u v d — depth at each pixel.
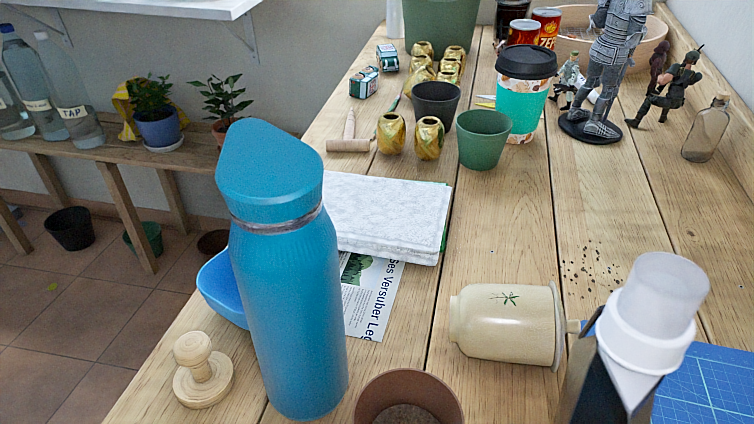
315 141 0.786
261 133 0.316
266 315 0.325
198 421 0.417
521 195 0.663
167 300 1.660
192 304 0.519
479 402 0.426
